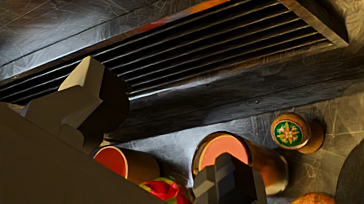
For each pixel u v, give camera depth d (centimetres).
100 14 45.3
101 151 74.8
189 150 74.6
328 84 70.0
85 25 47.4
